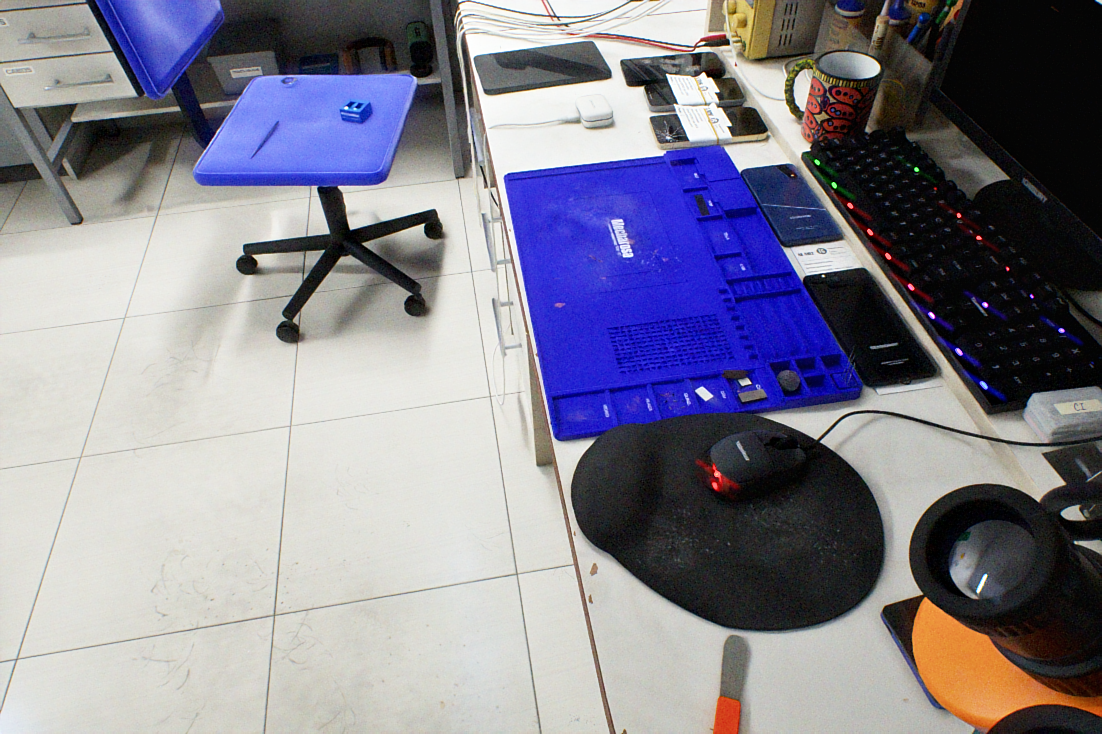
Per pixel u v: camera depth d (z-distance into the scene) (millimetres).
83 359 1879
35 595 1449
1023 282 771
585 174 1005
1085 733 184
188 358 1868
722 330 798
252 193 2350
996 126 856
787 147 1016
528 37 1284
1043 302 751
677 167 1010
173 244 2185
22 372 1854
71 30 1884
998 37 833
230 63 2279
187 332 1932
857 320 793
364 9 2495
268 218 2257
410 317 1945
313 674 1329
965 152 985
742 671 557
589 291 847
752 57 1162
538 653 1342
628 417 723
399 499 1570
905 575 607
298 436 1691
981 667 279
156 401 1776
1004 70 831
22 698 1316
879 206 865
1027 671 245
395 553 1486
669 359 772
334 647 1361
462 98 2718
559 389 749
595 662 587
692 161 1014
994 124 859
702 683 555
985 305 763
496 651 1347
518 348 1670
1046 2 761
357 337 1901
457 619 1390
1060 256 816
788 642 573
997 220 865
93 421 1740
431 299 1989
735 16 1142
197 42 1642
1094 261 810
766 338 786
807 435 693
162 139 2589
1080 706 251
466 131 2561
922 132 1021
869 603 592
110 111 2310
